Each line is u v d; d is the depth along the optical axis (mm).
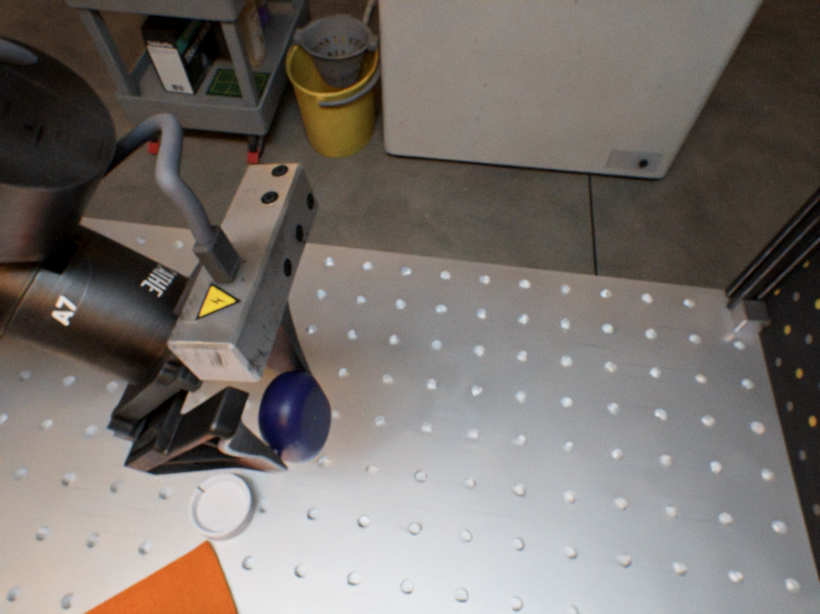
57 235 196
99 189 1726
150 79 1752
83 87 188
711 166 1805
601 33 1352
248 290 187
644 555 518
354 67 1699
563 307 665
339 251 708
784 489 552
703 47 1352
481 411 593
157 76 1760
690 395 605
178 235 720
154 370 238
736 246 1627
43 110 175
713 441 578
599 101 1510
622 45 1371
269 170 225
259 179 222
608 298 673
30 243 190
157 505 538
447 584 503
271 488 548
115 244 246
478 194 1731
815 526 521
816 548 516
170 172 159
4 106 168
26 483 549
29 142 168
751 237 1646
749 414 594
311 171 1778
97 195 1713
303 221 226
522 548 527
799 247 559
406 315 657
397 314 658
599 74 1443
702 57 1373
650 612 493
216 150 1826
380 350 632
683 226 1667
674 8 1283
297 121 1907
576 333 646
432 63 1475
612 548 521
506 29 1372
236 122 1665
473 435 591
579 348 635
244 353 182
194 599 494
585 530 529
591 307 666
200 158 1805
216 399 228
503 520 533
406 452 568
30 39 2141
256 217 209
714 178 1776
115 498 542
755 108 1962
